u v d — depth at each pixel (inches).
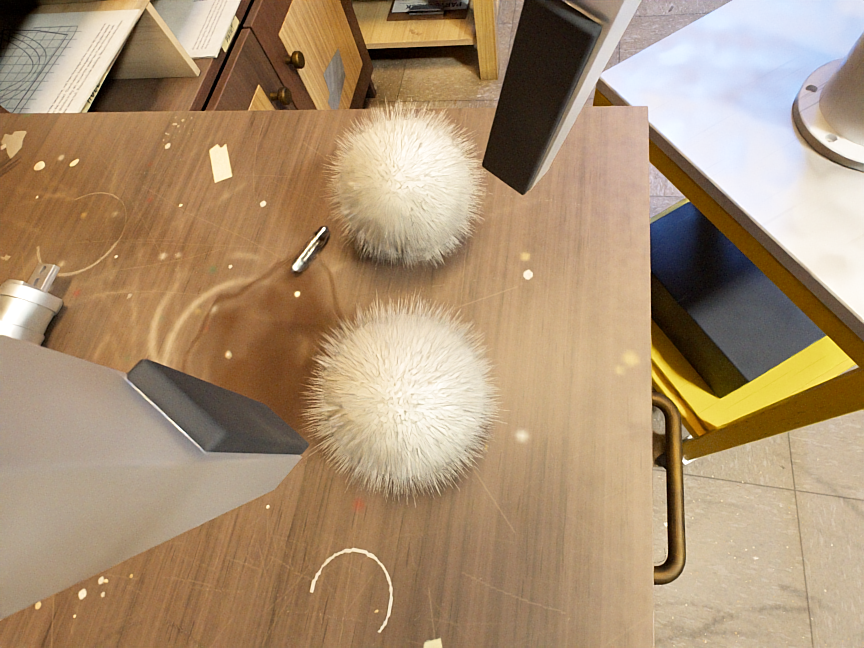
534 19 2.06
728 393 25.49
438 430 6.19
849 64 13.98
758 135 15.80
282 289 10.20
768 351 23.56
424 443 6.50
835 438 32.45
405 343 6.59
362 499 8.20
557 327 8.82
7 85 22.07
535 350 8.72
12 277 11.77
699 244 26.43
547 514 7.61
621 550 7.24
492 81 51.29
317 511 8.25
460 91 51.53
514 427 8.24
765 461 32.63
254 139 12.23
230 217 11.31
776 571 30.11
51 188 12.84
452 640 7.15
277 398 9.21
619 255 9.18
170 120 13.11
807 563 30.00
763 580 30.04
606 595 7.04
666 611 30.28
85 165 12.97
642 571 7.08
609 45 2.16
